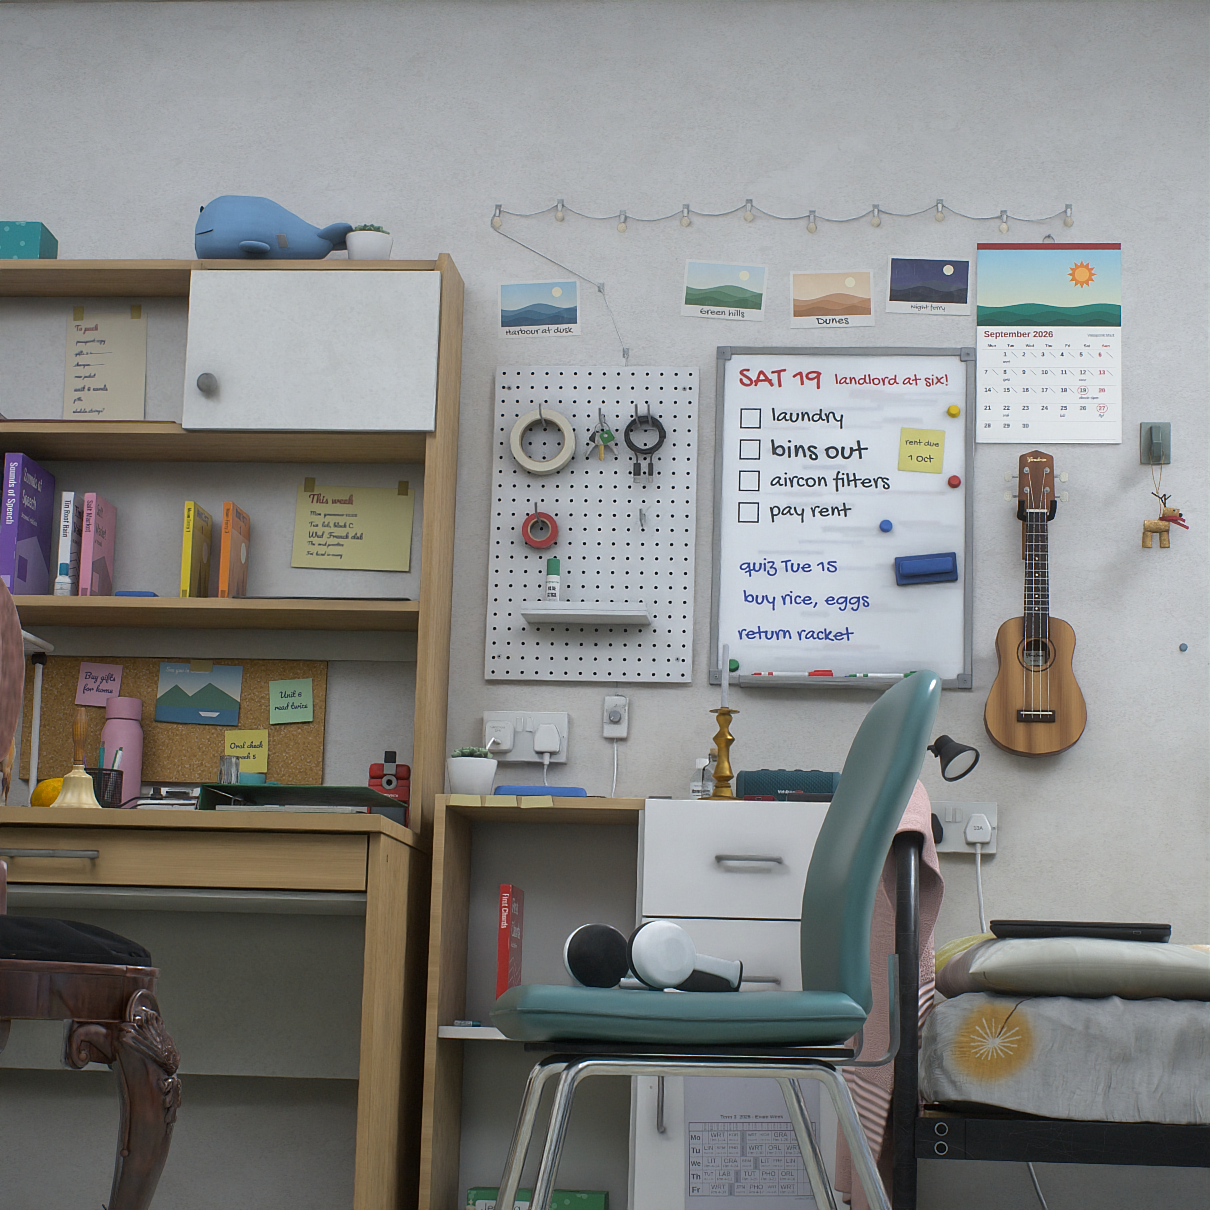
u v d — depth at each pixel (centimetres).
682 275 482.6
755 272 481.2
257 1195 462.3
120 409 485.9
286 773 472.2
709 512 474.9
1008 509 470.0
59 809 414.4
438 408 457.9
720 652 469.6
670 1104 425.1
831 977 301.2
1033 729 456.1
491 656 472.0
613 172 487.0
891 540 470.1
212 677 476.2
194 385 460.2
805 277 480.2
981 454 472.1
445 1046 441.5
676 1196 422.6
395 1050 427.1
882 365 475.5
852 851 299.2
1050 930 363.0
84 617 469.8
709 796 443.9
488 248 486.8
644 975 294.8
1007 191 479.6
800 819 430.7
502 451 478.0
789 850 430.0
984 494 470.9
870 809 298.3
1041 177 479.4
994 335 475.0
